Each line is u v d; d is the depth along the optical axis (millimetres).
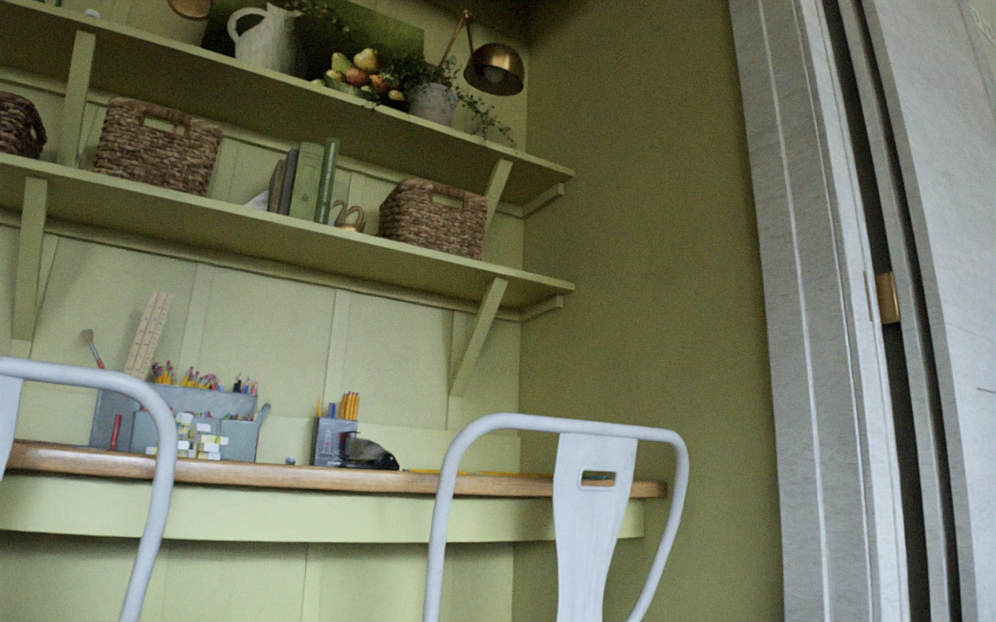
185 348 1239
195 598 1140
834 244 881
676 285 1187
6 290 1093
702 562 1006
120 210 1112
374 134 1419
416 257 1310
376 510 895
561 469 863
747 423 982
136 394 638
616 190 1414
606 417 1301
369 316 1473
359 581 1311
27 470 683
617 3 1547
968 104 1140
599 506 890
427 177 1620
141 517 737
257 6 1457
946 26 1207
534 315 1608
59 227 1151
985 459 775
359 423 1379
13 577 990
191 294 1270
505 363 1639
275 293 1369
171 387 1117
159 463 657
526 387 1607
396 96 1577
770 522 908
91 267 1184
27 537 1019
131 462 693
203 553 1168
